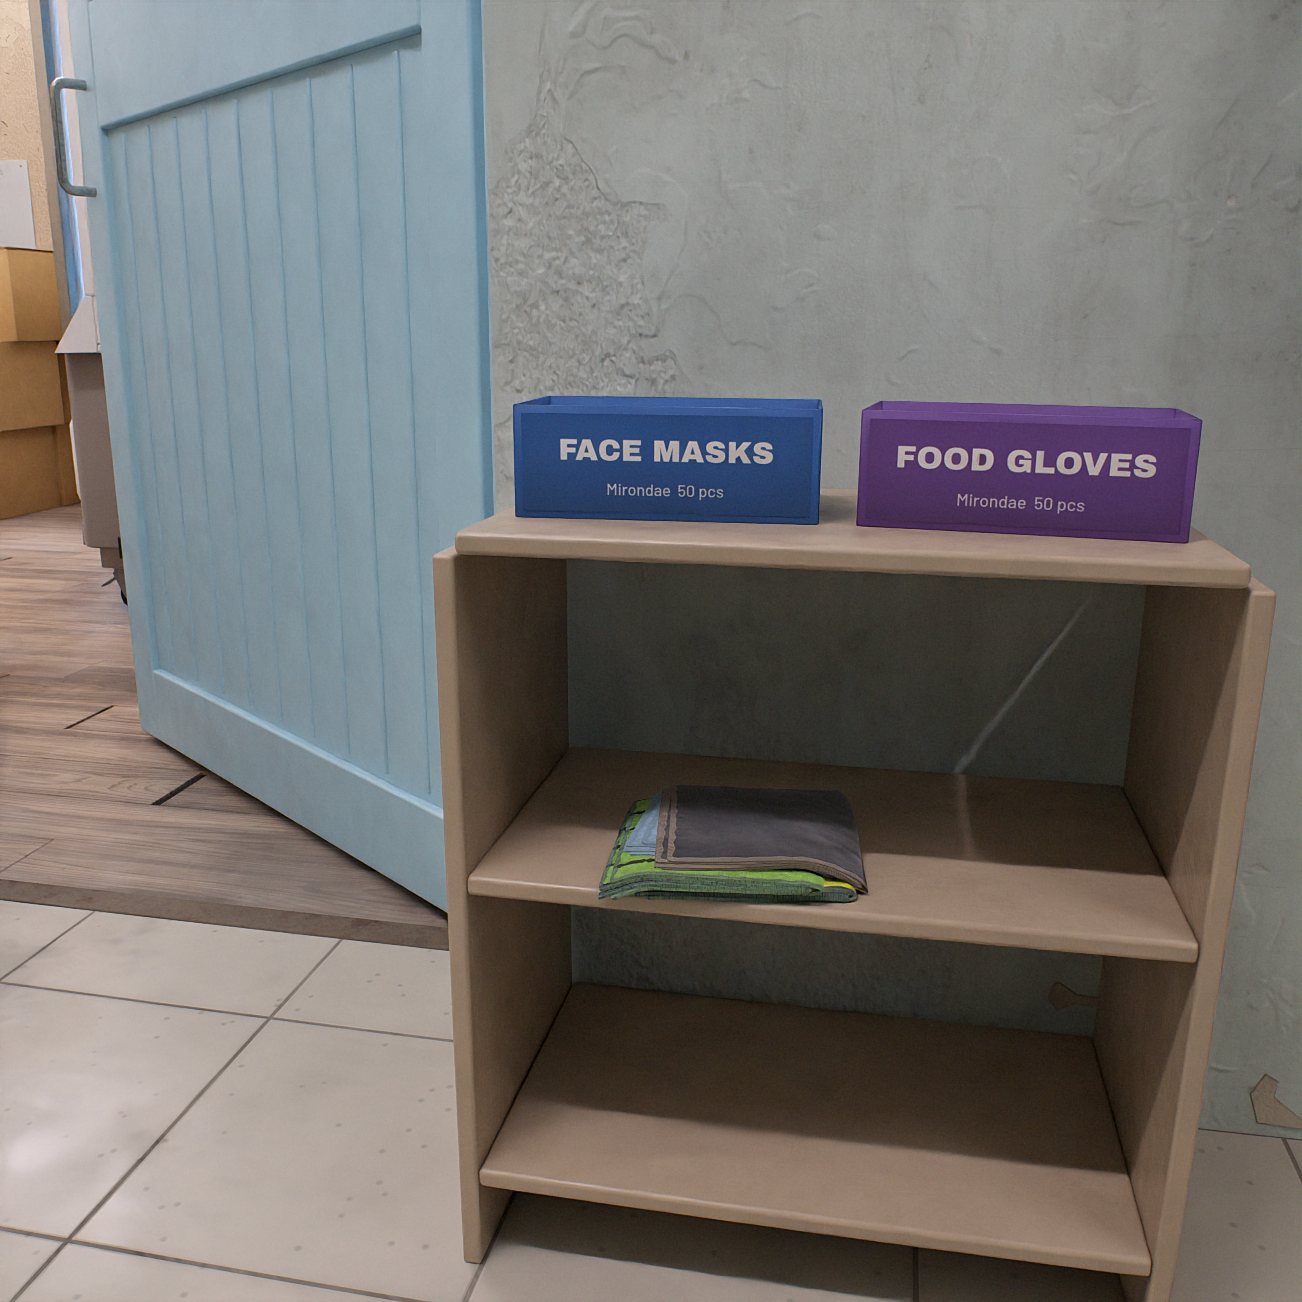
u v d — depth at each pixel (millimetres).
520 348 930
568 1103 889
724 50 848
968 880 758
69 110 2431
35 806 1634
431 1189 912
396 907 1359
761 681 961
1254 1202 900
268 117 1315
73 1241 853
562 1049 956
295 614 1472
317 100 1238
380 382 1244
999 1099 895
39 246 4715
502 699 815
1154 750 824
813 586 933
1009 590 905
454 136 1065
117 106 1567
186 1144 958
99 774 1753
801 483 729
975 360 868
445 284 1113
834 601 933
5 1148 949
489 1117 837
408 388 1202
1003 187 836
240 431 1494
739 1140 849
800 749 969
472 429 1122
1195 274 826
